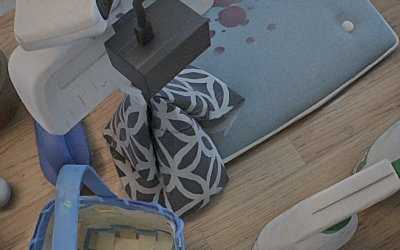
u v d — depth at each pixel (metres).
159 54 0.390
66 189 0.419
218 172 0.630
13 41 0.732
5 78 0.647
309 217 0.373
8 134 0.689
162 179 0.632
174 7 0.408
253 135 0.645
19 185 0.666
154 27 0.401
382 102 0.673
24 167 0.673
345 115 0.671
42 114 0.434
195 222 0.640
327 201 0.372
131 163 0.632
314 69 0.654
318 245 0.464
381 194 0.370
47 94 0.427
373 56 0.669
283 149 0.662
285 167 0.655
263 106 0.645
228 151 0.644
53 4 0.363
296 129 0.669
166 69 0.399
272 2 0.681
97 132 0.682
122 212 0.563
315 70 0.654
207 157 0.605
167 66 0.397
